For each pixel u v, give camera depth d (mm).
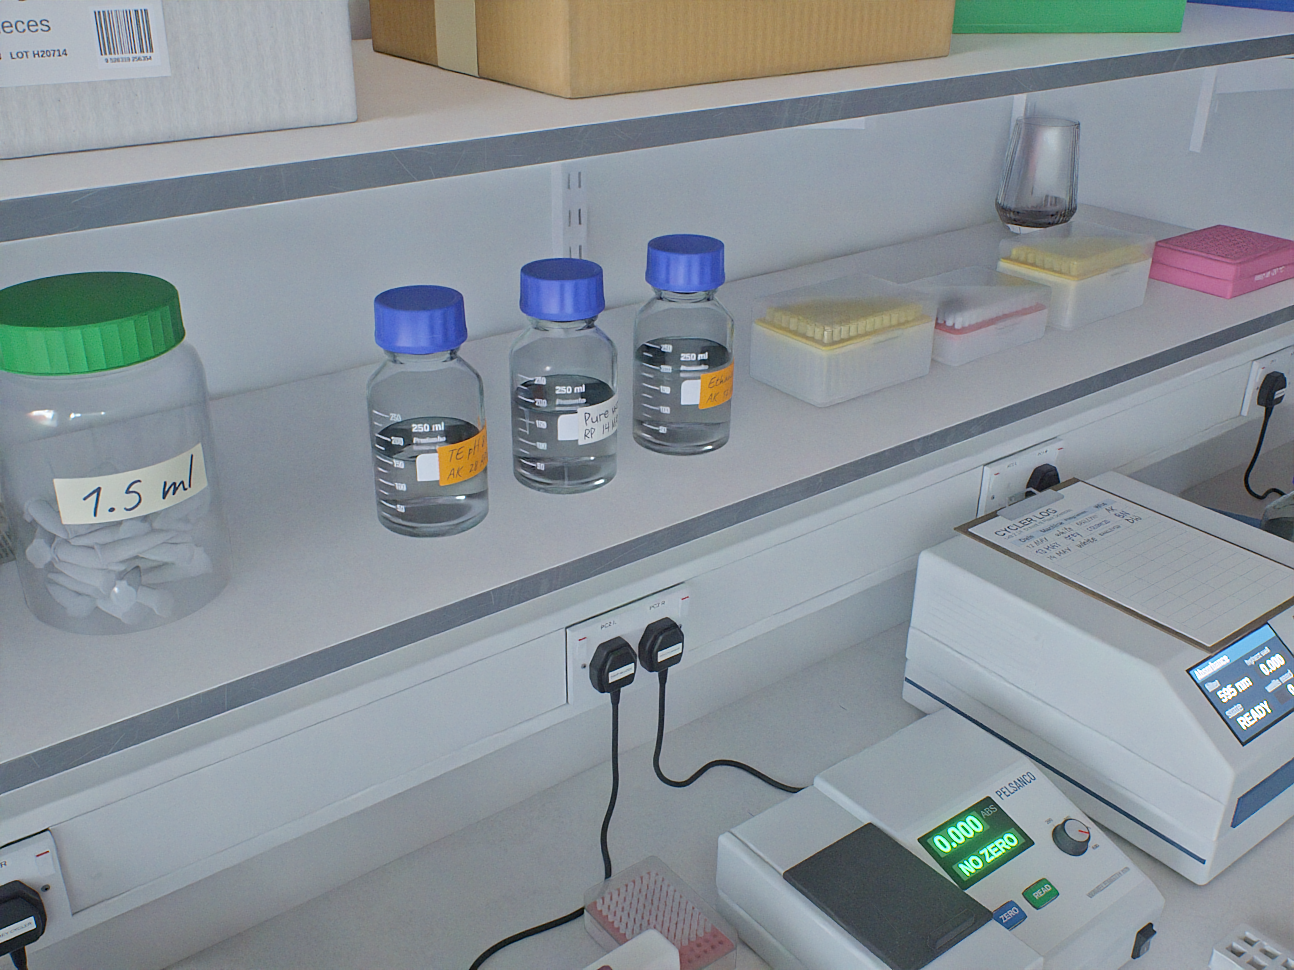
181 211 538
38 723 604
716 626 1359
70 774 987
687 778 1392
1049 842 1170
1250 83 1615
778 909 1106
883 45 837
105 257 895
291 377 1016
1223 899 1237
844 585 1473
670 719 1461
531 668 1213
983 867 1132
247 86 603
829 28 803
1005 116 1439
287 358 1008
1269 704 1237
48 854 953
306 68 616
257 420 931
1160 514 1492
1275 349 1930
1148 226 1456
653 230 1188
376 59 843
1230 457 2107
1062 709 1313
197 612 694
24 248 861
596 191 1132
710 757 1425
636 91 732
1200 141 1680
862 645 1632
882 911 1059
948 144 1397
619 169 1139
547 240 1119
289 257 979
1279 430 2185
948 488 1532
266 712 1061
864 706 1514
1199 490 2046
